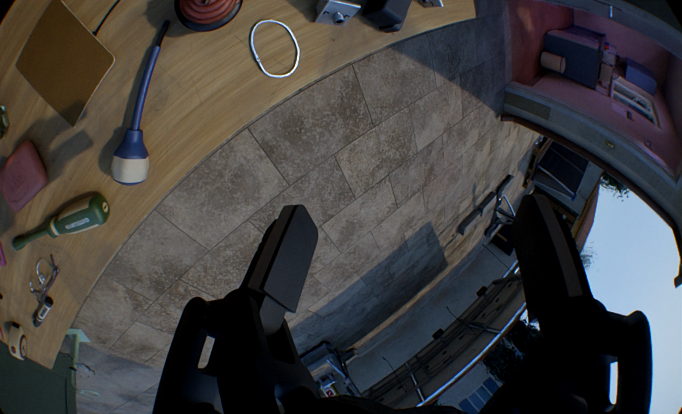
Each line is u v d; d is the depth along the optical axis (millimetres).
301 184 1211
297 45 204
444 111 1456
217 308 65
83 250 173
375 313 3069
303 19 189
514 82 1669
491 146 2174
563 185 3057
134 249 847
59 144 105
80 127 117
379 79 1064
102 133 139
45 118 77
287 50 205
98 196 156
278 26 183
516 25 1264
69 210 129
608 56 928
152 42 124
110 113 135
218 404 53
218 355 67
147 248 892
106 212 166
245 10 155
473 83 1440
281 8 170
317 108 1003
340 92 1010
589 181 3794
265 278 63
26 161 66
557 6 1357
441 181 1961
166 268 1013
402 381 2574
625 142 760
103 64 100
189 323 58
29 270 104
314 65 231
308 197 1287
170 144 196
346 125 1140
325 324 2417
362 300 2528
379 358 4427
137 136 151
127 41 106
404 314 4059
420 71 1151
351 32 223
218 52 170
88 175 147
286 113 942
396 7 179
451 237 2960
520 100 1640
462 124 1656
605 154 1029
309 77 237
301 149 1090
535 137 3087
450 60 1200
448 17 261
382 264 2247
